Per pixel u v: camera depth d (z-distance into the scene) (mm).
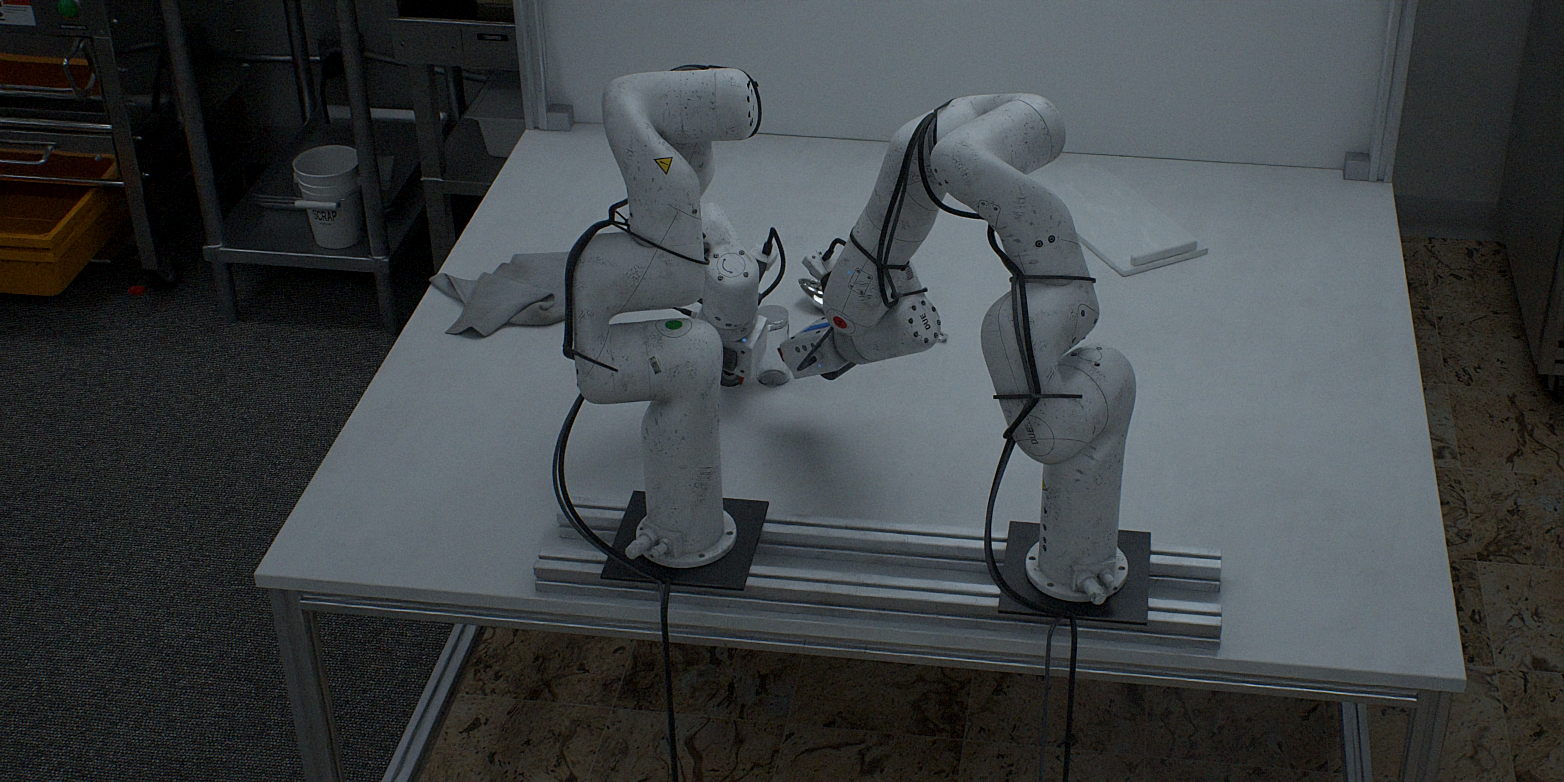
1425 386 4498
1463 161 4942
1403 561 2698
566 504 2534
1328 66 3510
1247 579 2667
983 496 2814
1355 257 3353
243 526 4077
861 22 3578
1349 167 3560
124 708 3642
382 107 5238
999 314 2349
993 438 2928
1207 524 2763
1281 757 3545
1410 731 2592
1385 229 3430
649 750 3557
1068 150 3655
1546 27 4461
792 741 3576
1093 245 3360
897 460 2883
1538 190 4424
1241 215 3468
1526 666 3741
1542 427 4369
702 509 2590
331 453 2895
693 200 2457
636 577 2594
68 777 3500
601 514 2712
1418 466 2874
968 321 3188
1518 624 3838
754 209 3483
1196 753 3553
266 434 4339
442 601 2656
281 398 4451
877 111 3663
